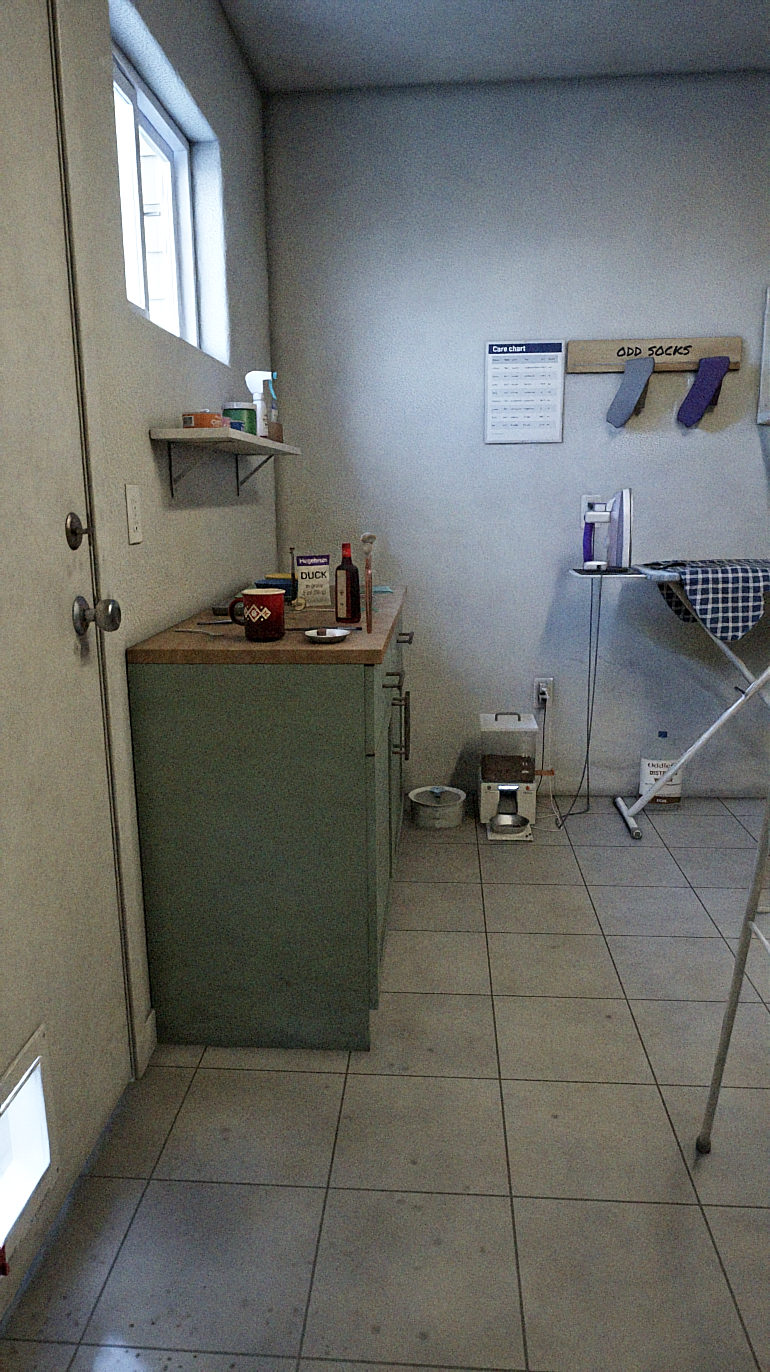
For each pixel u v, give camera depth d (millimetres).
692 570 2777
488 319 3084
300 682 1710
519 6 2465
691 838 2988
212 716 1738
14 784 1286
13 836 1284
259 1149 1594
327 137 2999
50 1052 1407
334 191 3033
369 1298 1295
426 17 2517
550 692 3343
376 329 3119
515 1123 1651
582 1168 1539
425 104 2955
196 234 2506
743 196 2943
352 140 2995
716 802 3327
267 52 2706
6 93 1250
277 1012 1867
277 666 1707
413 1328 1247
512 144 2962
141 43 1911
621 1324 1249
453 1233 1407
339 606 2015
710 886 2625
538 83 2917
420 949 2286
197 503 2228
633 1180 1511
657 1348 1213
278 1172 1539
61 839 1446
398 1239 1397
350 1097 1729
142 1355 1212
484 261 3045
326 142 3003
